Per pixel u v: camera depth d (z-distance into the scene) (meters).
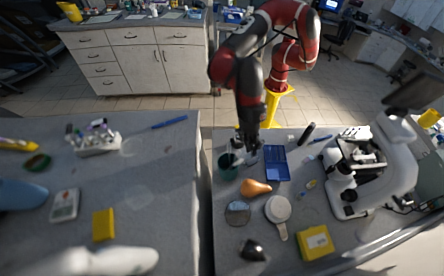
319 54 3.634
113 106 1.583
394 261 0.335
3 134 0.374
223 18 1.481
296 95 2.362
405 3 2.890
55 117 0.451
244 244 0.327
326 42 3.863
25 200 0.269
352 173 0.661
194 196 0.448
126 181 0.402
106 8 1.223
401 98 0.365
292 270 0.454
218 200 0.541
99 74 1.315
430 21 2.788
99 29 1.011
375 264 0.367
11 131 0.384
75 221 0.306
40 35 1.751
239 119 0.500
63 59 1.908
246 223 0.515
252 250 0.317
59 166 0.366
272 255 0.472
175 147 0.499
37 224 0.277
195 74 1.615
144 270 0.270
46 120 0.435
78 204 0.330
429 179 0.675
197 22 1.201
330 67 3.293
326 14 3.270
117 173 0.408
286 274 0.442
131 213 0.360
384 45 3.512
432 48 2.965
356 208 0.541
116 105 1.600
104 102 1.588
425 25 2.919
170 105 1.758
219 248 0.455
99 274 0.170
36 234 0.267
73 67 1.838
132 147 0.465
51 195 0.318
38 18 1.833
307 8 0.522
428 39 3.135
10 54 1.502
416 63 3.552
